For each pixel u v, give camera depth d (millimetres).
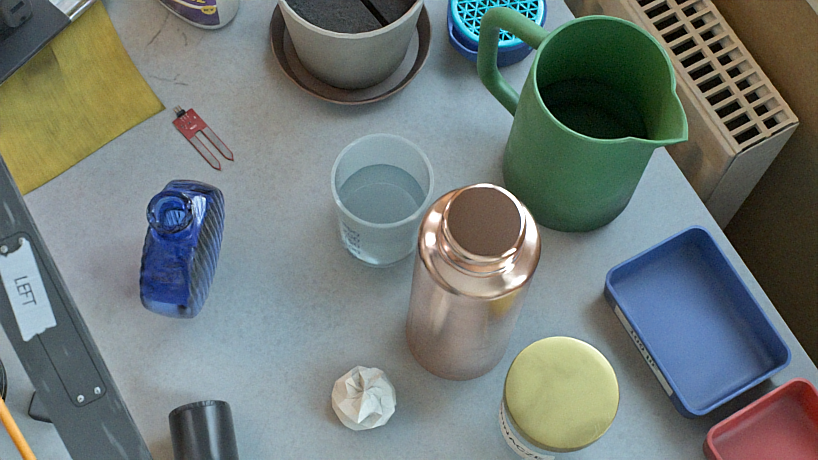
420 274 838
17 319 583
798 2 1095
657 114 966
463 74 1087
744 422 980
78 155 1045
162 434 965
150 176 1042
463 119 1072
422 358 975
